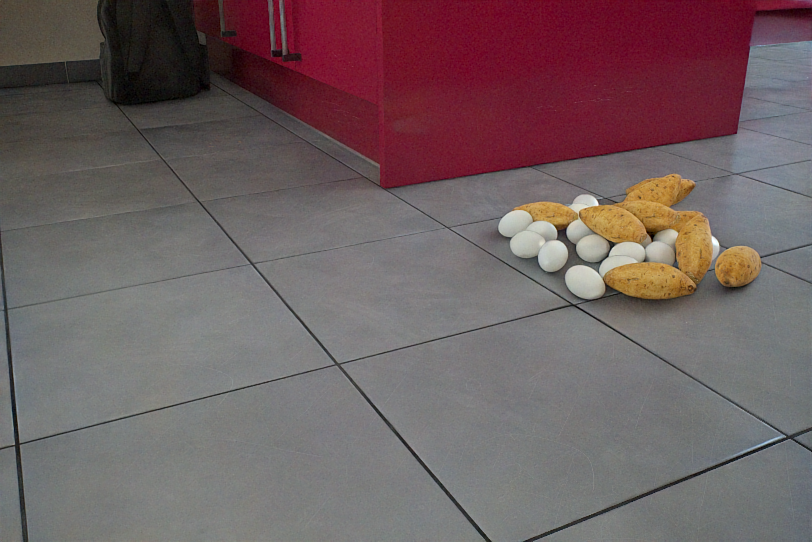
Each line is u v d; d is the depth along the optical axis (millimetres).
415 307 1030
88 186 1540
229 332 969
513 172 1605
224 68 2626
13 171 1644
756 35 3279
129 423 789
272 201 1444
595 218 1160
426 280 1109
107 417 800
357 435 768
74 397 835
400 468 720
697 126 1819
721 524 648
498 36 1498
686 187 1373
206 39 2777
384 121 1451
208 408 814
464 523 652
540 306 1029
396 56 1417
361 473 714
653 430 771
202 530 647
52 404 823
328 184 1539
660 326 975
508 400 823
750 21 1781
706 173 1588
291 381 862
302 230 1301
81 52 2625
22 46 2540
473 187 1513
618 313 1009
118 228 1317
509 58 1526
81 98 2380
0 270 1157
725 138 1857
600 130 1692
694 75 1760
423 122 1489
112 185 1544
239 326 984
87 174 1617
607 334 956
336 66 1605
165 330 975
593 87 1643
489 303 1039
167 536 640
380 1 1372
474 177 1575
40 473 717
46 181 1573
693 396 827
